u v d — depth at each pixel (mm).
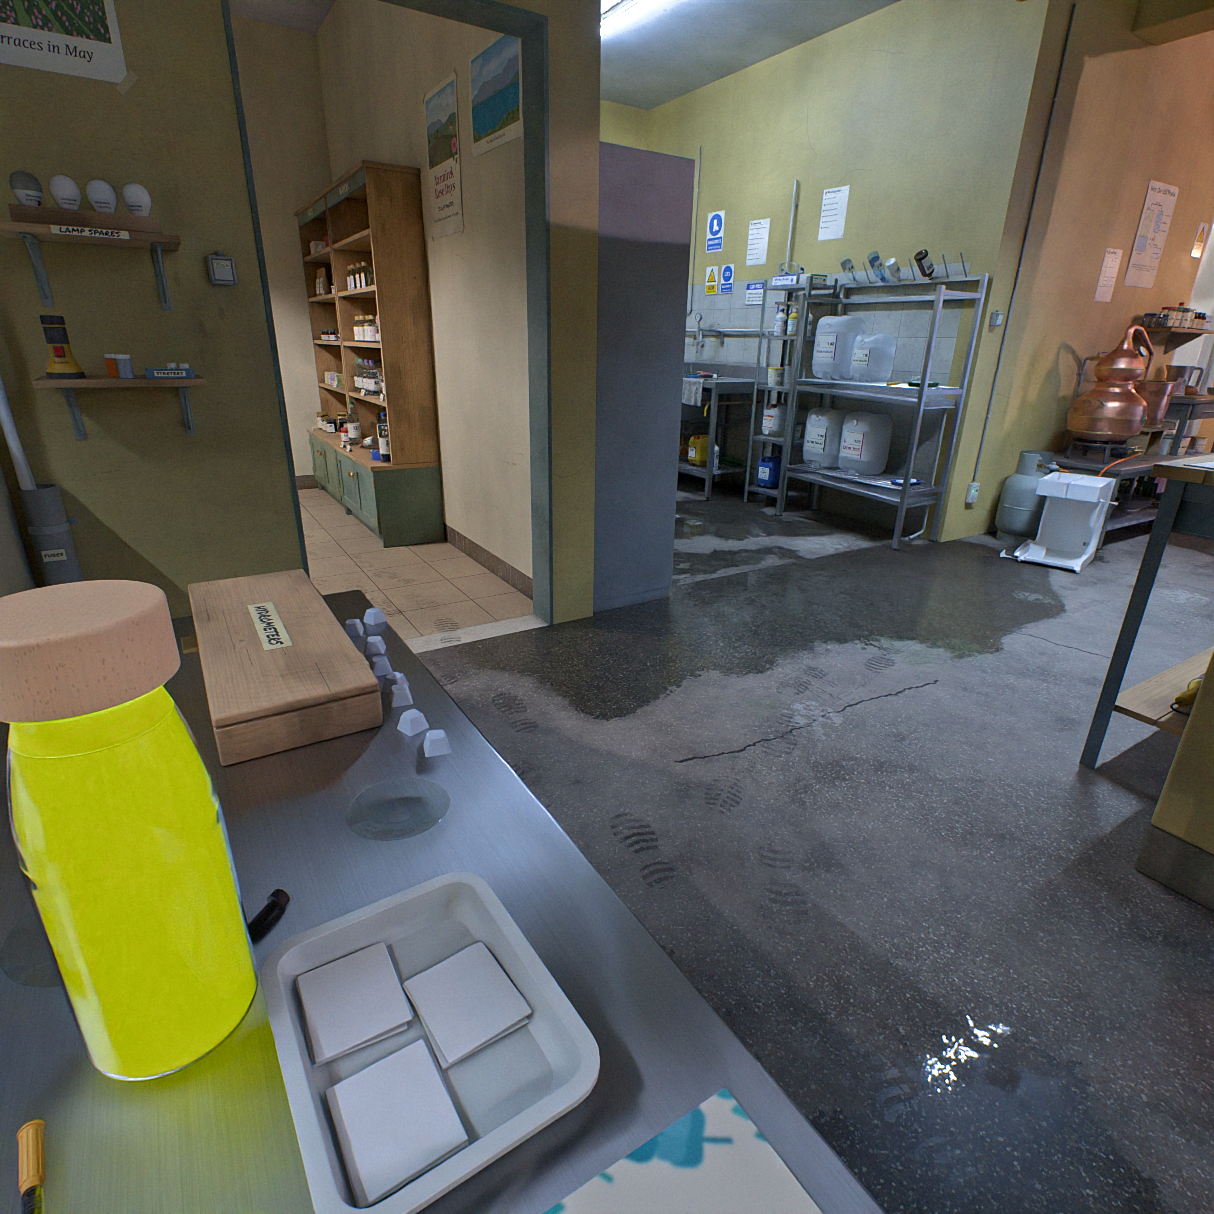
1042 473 4240
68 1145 259
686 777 1934
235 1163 255
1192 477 1676
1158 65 3994
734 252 5386
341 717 523
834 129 4466
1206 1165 1036
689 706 2312
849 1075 1153
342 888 383
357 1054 291
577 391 2672
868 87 4221
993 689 2475
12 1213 239
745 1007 1267
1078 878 1595
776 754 2052
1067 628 3035
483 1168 255
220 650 573
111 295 1850
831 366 4411
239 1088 280
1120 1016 1266
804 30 4366
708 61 4879
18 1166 253
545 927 360
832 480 4695
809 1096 1119
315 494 5257
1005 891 1552
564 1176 253
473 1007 308
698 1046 301
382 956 332
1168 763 2051
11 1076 283
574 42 2270
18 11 1603
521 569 3260
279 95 4577
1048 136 3647
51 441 1879
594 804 1812
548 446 2673
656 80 5255
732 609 3166
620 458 2910
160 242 1711
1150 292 4753
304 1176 251
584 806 1803
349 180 3586
